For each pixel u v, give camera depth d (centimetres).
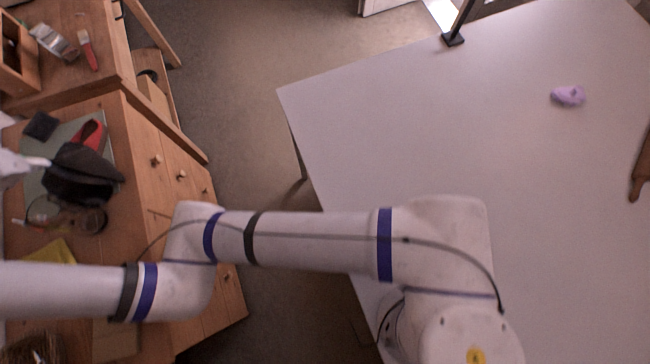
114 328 69.4
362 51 200.6
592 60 90.4
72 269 53.1
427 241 48.6
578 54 91.2
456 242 47.2
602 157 80.0
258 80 195.3
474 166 80.3
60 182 75.6
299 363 141.1
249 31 209.3
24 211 80.9
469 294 44.6
